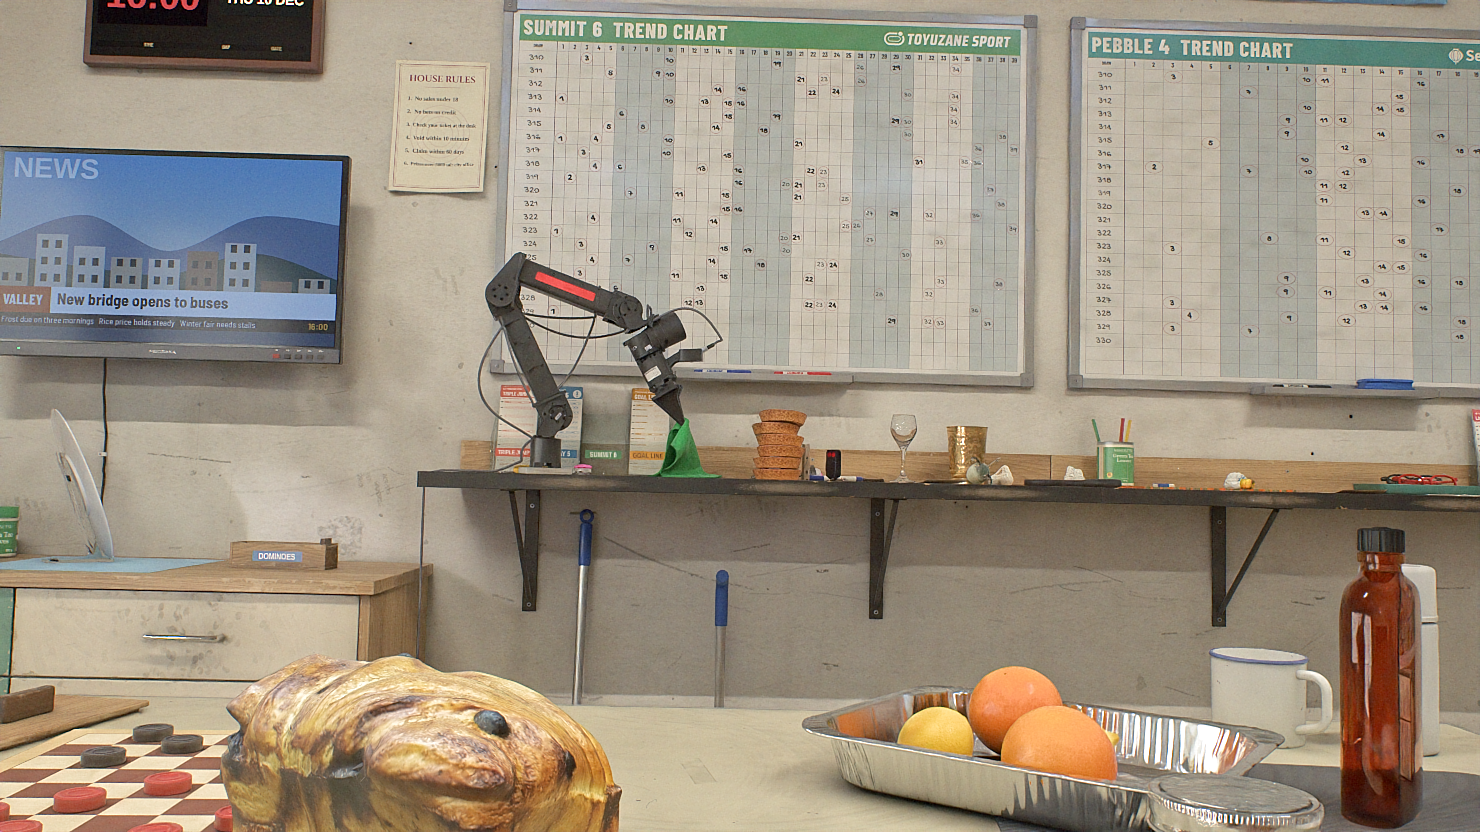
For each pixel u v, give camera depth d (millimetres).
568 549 2545
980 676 2547
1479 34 2632
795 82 2599
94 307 2424
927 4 2632
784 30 2605
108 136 2579
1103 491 2214
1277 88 2619
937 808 862
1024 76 2610
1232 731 939
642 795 878
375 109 2594
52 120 2578
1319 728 1072
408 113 2592
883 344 2568
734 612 2544
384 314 2567
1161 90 2614
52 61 2586
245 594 2101
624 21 2599
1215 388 2573
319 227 2442
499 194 2568
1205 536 2574
